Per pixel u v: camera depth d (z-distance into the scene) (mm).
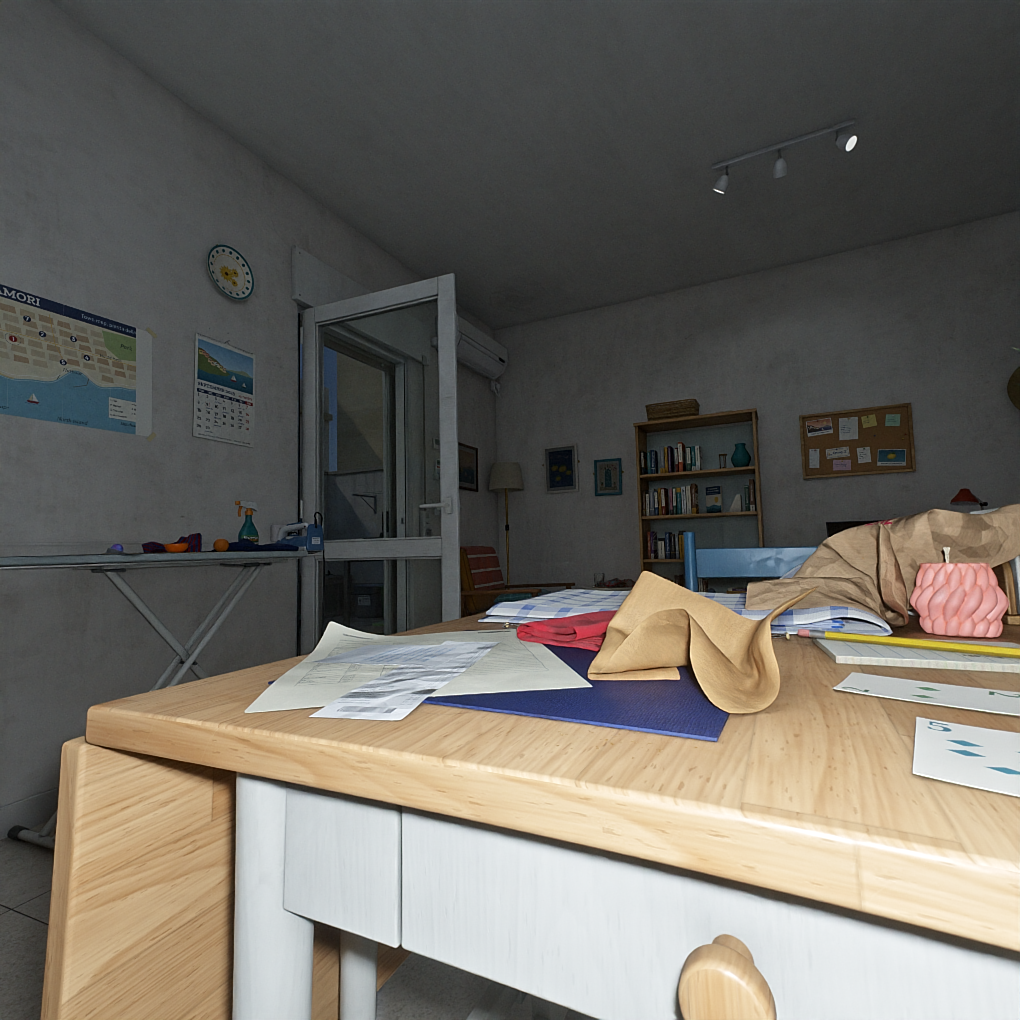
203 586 2431
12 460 1877
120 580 1919
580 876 260
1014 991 195
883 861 182
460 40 2222
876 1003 211
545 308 4624
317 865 330
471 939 282
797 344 3973
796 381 3961
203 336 2495
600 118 2624
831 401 3860
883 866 182
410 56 2286
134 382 2226
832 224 3553
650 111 2594
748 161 2912
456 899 287
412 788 260
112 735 359
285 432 2870
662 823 211
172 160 2433
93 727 368
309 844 333
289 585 2839
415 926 297
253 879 338
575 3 2091
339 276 3250
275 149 2782
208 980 443
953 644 453
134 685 2168
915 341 3680
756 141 2809
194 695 389
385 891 308
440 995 1109
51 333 1994
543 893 267
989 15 2226
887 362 3737
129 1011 394
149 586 2233
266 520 2736
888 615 652
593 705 328
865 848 184
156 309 2324
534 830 234
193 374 2447
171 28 2172
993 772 234
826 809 203
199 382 2463
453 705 339
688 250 3790
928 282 3672
